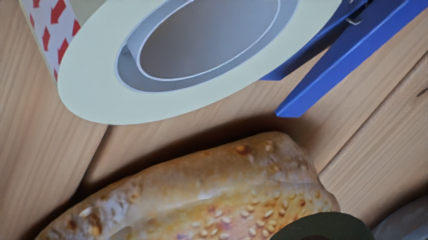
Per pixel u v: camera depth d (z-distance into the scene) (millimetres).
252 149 250
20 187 231
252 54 179
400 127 321
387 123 311
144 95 173
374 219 417
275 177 249
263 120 262
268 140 254
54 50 152
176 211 243
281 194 249
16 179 226
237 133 262
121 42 153
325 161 317
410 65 275
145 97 174
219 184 243
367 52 219
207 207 244
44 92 197
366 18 211
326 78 222
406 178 381
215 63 176
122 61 172
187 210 243
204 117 243
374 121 305
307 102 229
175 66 174
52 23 151
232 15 177
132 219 243
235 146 249
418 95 301
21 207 241
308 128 283
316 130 288
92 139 226
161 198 242
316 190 259
